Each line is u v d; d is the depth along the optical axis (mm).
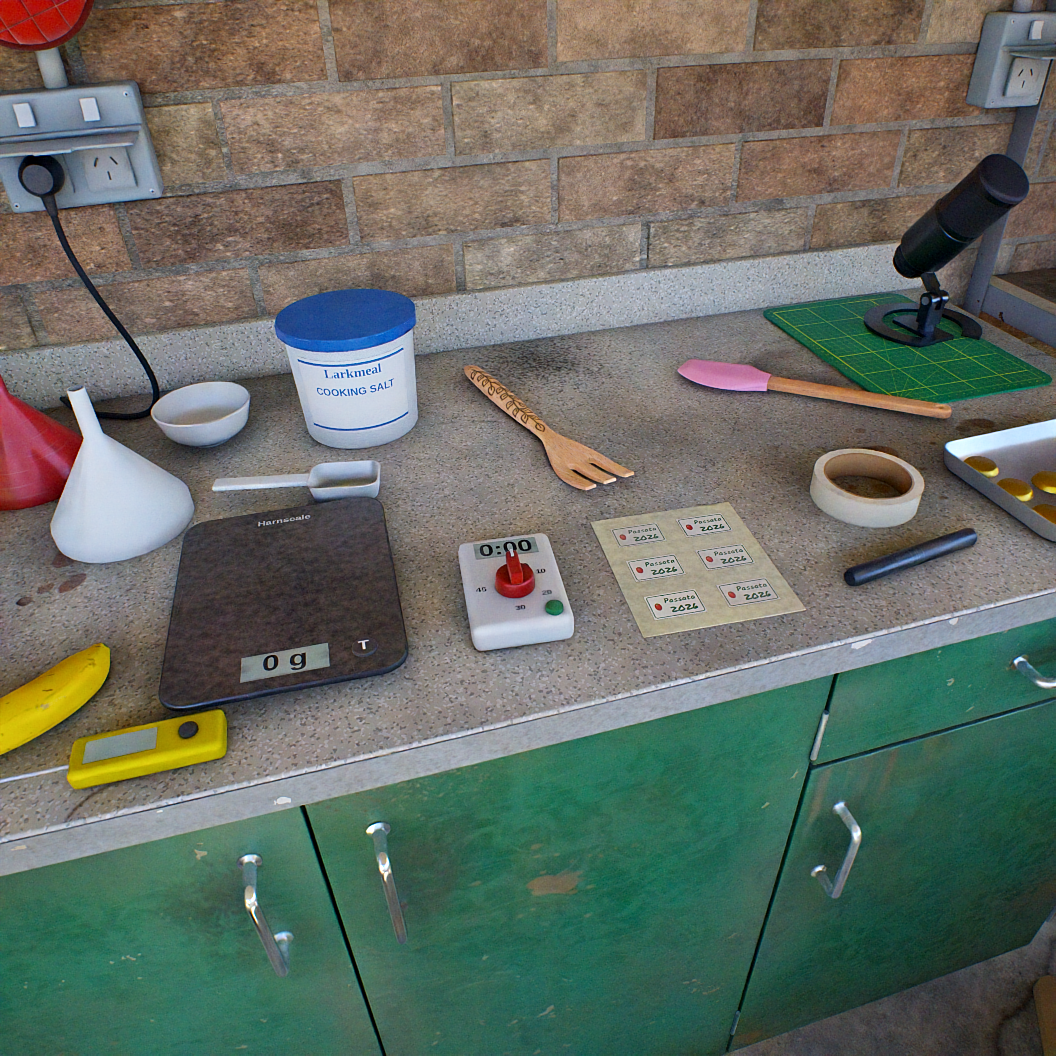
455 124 893
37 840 480
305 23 802
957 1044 1170
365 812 584
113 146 724
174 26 773
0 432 748
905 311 1080
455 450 825
